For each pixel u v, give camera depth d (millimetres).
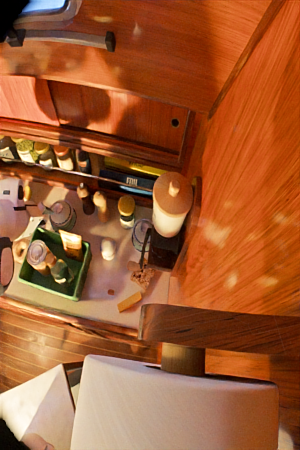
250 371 157
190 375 86
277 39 174
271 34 187
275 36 178
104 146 665
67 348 1432
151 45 287
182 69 327
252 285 176
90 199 824
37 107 602
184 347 89
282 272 137
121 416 60
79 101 591
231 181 263
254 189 196
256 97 213
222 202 288
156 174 938
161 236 558
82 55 333
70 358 1412
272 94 178
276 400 72
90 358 83
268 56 192
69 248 731
